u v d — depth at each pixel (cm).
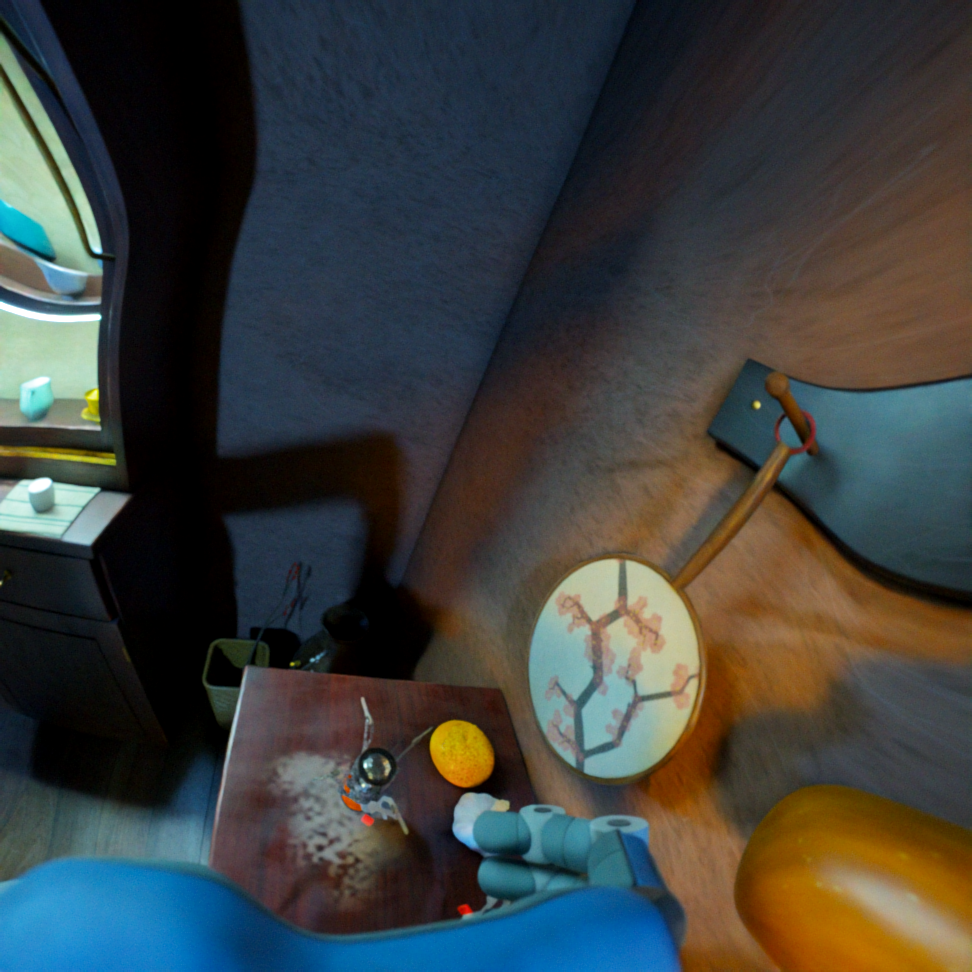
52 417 50.8
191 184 32.3
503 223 49.3
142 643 63.9
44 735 80.2
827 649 13.9
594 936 5.5
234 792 28.9
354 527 94.8
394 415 75.1
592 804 30.2
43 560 41.8
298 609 114.6
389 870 28.2
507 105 35.0
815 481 14.2
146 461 54.9
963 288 11.6
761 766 16.9
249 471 80.2
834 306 13.9
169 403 58.0
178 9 29.3
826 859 7.6
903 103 14.4
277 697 37.0
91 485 49.4
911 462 10.6
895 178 13.7
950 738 10.0
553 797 35.3
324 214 46.3
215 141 34.2
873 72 15.6
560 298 45.2
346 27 31.1
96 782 79.6
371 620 122.1
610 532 34.0
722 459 22.7
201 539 91.6
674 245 23.7
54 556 41.7
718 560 22.8
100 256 26.5
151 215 28.1
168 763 92.0
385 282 56.6
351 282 56.0
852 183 14.6
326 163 38.6
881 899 6.9
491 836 16.5
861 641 12.0
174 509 70.6
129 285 31.6
